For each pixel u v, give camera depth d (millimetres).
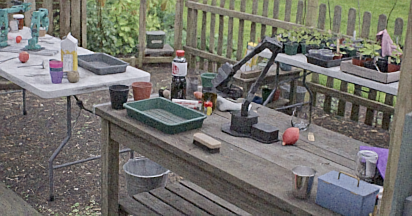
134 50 7930
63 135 5090
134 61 6888
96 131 5221
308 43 4903
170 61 7338
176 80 3319
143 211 3345
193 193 3586
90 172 4436
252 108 3337
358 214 2166
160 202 3456
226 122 3100
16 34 5096
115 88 3250
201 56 7115
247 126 2933
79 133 5153
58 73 3778
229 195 2593
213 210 3399
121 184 4274
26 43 4802
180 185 3678
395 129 1916
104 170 3309
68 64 3901
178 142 2807
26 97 5999
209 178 2674
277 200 2332
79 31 6961
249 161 2641
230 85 3037
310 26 5430
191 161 2688
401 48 4829
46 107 5746
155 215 3310
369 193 2158
